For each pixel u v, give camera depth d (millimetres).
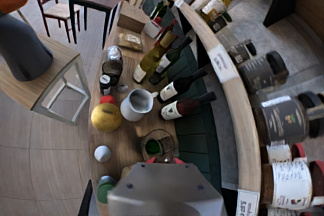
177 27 532
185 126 463
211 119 336
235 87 89
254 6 144
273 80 79
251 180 60
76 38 869
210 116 341
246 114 78
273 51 69
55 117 382
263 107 88
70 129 737
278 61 64
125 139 340
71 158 658
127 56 459
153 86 508
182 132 477
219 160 285
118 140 323
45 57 215
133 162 329
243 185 65
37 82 212
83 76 545
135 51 504
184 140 461
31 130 449
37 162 409
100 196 163
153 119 447
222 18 194
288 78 120
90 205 316
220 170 273
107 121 207
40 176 381
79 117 831
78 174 644
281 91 141
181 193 51
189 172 86
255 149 65
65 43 824
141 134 387
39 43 162
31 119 469
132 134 364
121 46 450
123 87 358
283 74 65
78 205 501
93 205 323
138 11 516
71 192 522
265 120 79
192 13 140
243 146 77
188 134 443
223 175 265
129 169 258
